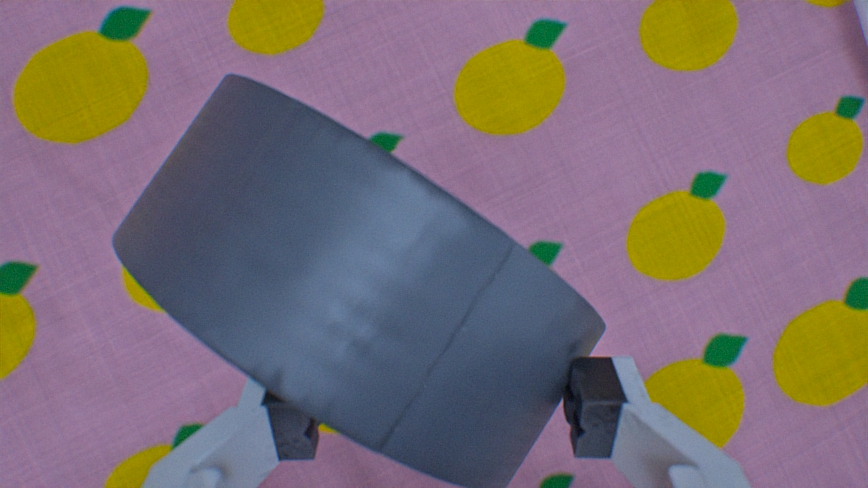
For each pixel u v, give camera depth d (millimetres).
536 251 236
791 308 244
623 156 240
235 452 116
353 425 105
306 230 106
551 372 127
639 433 118
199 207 114
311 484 225
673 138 242
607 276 238
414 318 107
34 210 220
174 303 108
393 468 228
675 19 244
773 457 241
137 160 224
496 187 235
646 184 241
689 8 245
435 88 235
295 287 104
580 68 240
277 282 105
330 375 104
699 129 243
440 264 107
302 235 106
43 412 218
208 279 107
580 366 131
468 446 117
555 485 233
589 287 237
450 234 107
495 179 235
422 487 228
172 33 227
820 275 245
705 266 241
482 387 115
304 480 225
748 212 244
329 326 104
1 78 221
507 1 239
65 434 218
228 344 104
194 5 228
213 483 103
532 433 135
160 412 221
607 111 240
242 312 105
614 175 240
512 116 237
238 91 124
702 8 246
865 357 246
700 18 245
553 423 234
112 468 219
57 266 220
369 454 227
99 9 225
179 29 228
